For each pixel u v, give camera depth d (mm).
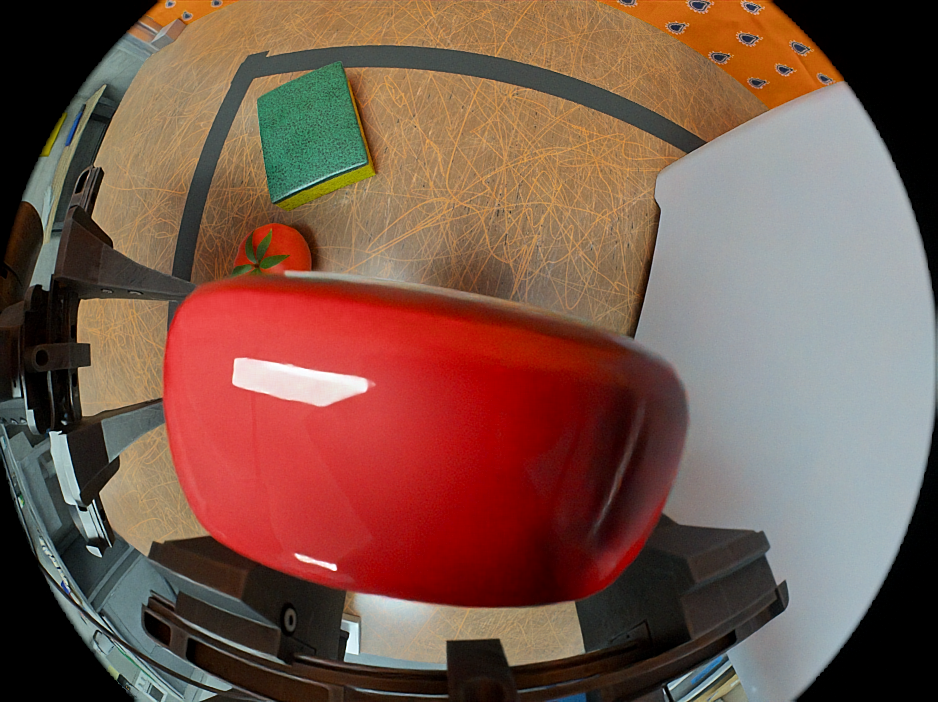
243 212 213
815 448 67
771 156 91
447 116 208
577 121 212
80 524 706
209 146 195
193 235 212
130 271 77
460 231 228
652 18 167
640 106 207
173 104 173
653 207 228
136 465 253
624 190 225
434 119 208
